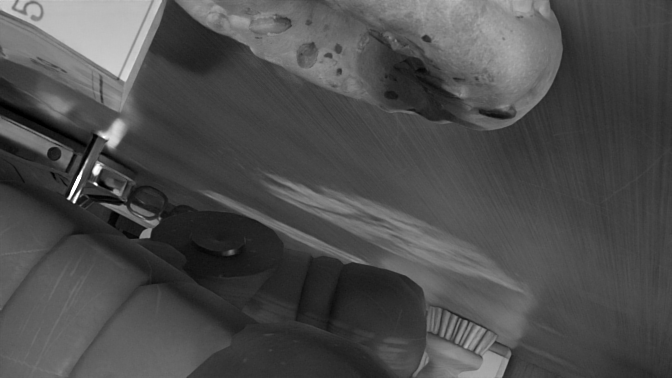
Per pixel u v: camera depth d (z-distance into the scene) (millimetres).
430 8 214
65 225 90
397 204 663
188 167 1033
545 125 352
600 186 397
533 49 227
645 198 385
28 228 89
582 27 258
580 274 609
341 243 1084
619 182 380
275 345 83
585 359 1115
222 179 998
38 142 1286
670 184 353
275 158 708
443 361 1304
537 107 337
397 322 131
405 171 544
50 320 86
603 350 950
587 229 482
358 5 217
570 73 293
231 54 462
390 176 578
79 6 331
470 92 230
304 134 571
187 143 848
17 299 87
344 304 131
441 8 214
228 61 478
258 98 531
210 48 469
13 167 102
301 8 258
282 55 271
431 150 468
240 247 134
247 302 131
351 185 673
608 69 277
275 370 81
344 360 84
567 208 458
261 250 135
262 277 131
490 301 978
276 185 852
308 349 83
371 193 667
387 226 789
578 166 384
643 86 278
